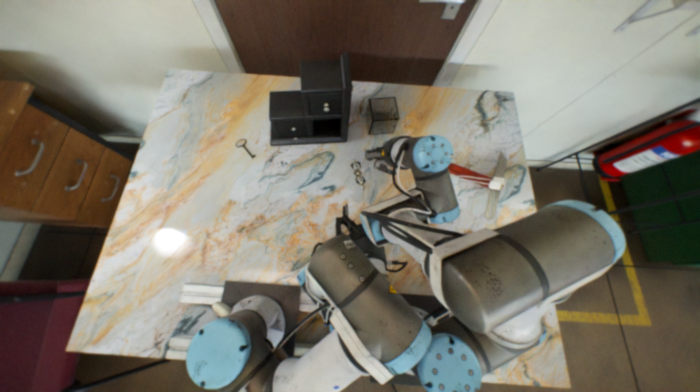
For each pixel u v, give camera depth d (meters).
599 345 1.313
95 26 0.851
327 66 0.590
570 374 1.268
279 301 0.575
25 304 0.725
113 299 0.613
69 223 1.184
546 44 0.818
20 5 0.794
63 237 1.444
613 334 1.330
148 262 0.642
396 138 0.539
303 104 0.614
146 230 0.668
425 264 0.292
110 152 1.247
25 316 0.724
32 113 0.924
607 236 0.235
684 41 0.781
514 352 0.379
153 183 0.711
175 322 0.599
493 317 0.216
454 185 0.724
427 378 0.359
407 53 0.900
